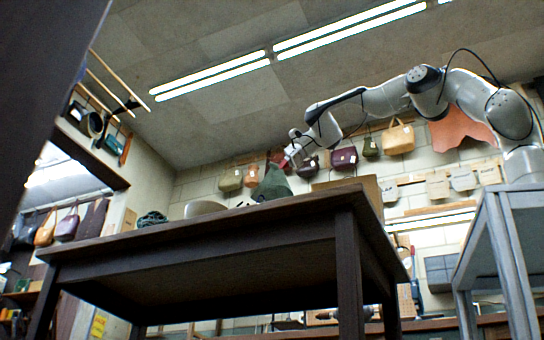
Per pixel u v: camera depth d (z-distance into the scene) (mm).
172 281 1732
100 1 454
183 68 3758
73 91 3835
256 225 1307
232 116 4206
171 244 1423
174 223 1383
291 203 1216
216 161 4809
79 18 421
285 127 4286
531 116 1155
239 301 1789
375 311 2723
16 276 5298
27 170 337
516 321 718
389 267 1503
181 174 4955
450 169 3474
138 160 4441
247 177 4210
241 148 4601
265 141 4482
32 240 5444
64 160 4978
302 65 3647
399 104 1532
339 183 1691
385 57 3533
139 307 1970
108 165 4046
